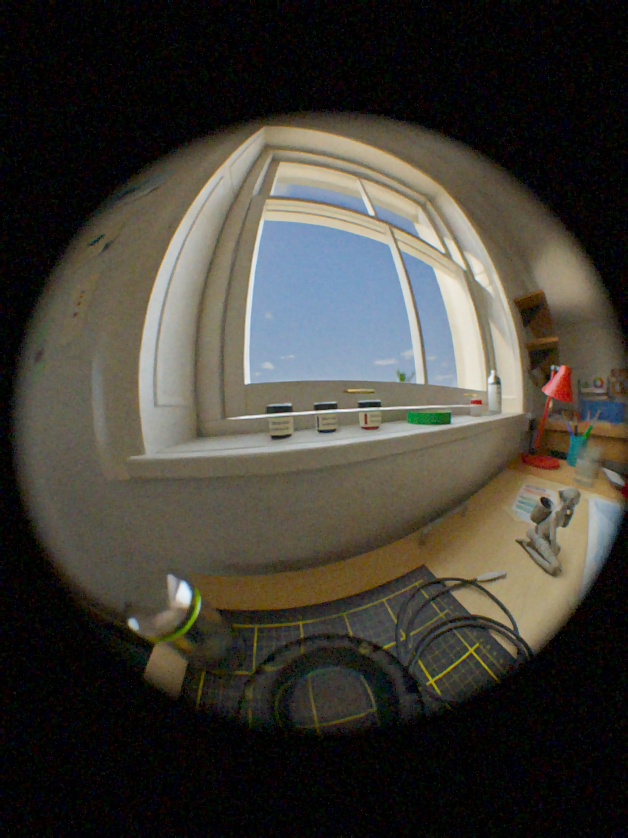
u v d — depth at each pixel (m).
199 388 0.248
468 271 0.441
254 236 0.236
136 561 0.119
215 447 0.166
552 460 0.226
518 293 0.490
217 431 0.265
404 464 0.225
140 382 0.115
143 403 0.122
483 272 0.383
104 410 0.090
